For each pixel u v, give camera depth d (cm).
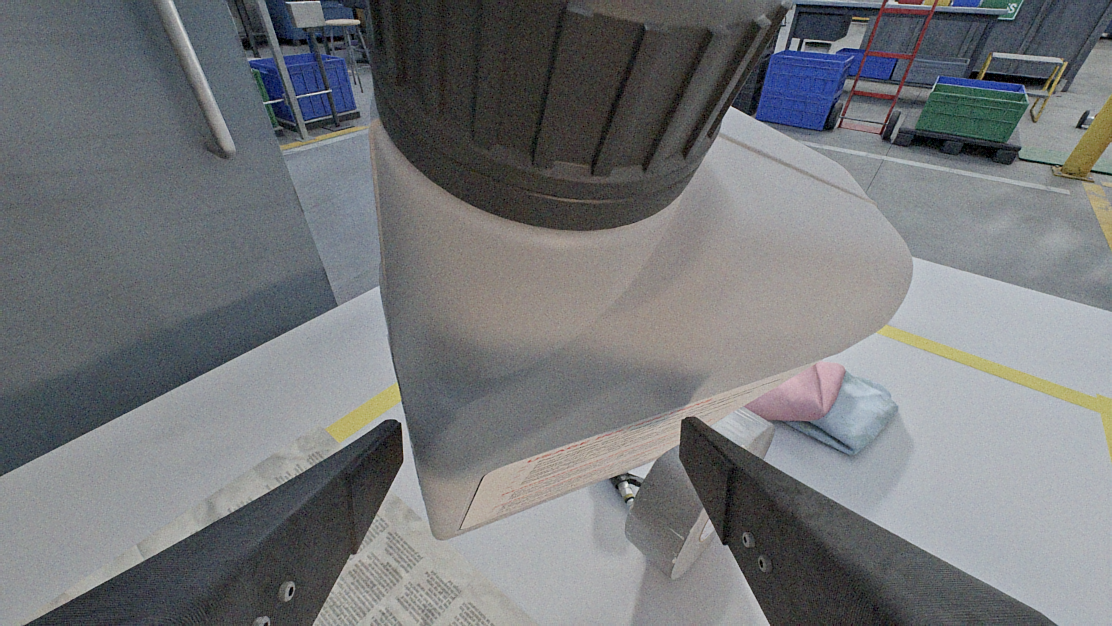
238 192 75.0
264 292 84.5
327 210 271.0
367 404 52.0
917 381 55.9
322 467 9.1
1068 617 35.8
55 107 56.3
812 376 50.5
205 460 46.0
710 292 6.7
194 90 61.5
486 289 5.8
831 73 386.1
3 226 56.9
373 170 5.8
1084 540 40.6
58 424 68.8
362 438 10.8
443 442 8.8
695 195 6.5
